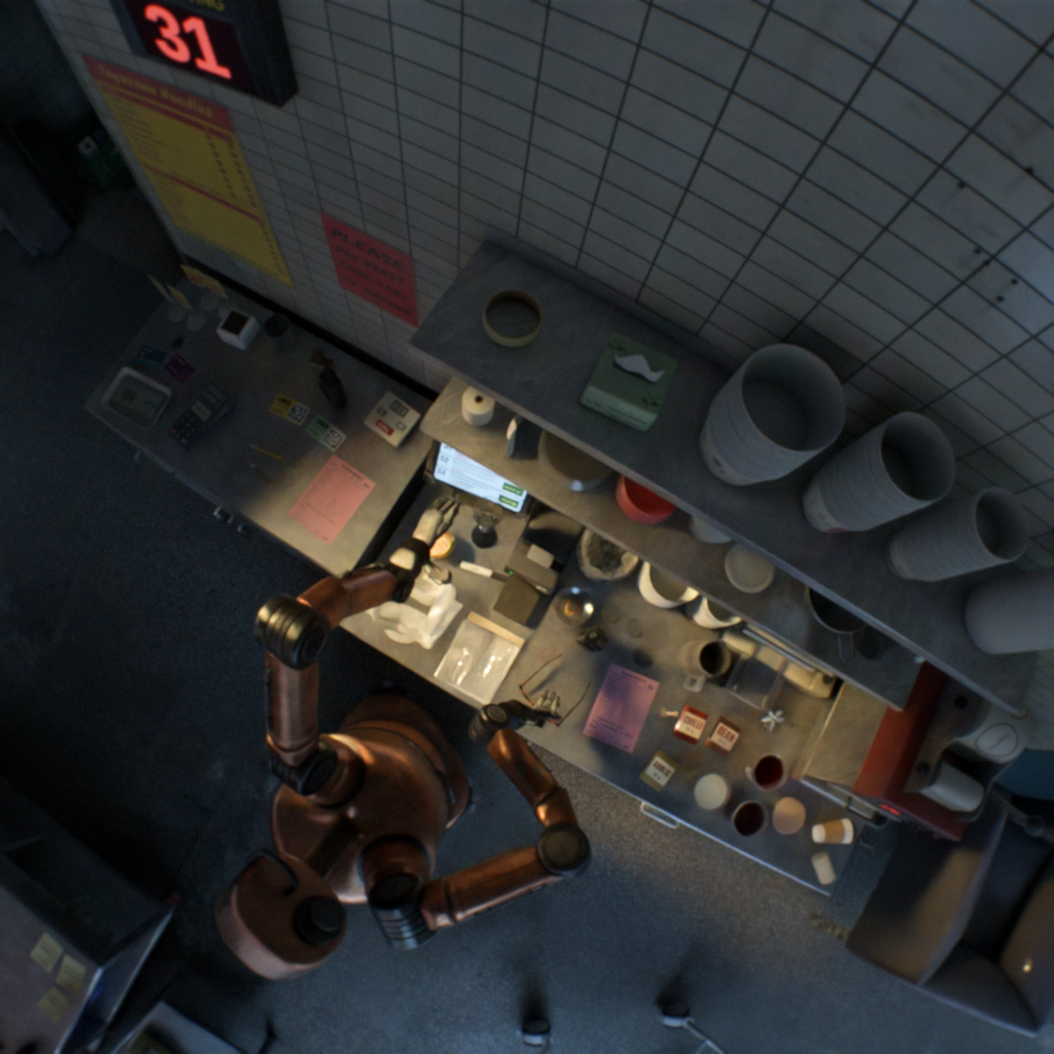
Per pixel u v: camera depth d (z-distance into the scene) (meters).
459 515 1.718
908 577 0.885
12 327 2.563
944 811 1.214
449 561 1.688
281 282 1.562
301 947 0.665
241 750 2.266
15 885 1.535
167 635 2.335
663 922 2.241
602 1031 2.122
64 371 2.537
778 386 0.838
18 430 2.459
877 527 0.925
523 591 1.657
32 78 2.265
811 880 1.566
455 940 2.171
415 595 1.620
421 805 1.319
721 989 2.189
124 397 1.627
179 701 2.283
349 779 1.259
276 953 0.648
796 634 1.206
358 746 1.345
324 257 1.322
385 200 1.024
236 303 1.721
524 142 0.759
